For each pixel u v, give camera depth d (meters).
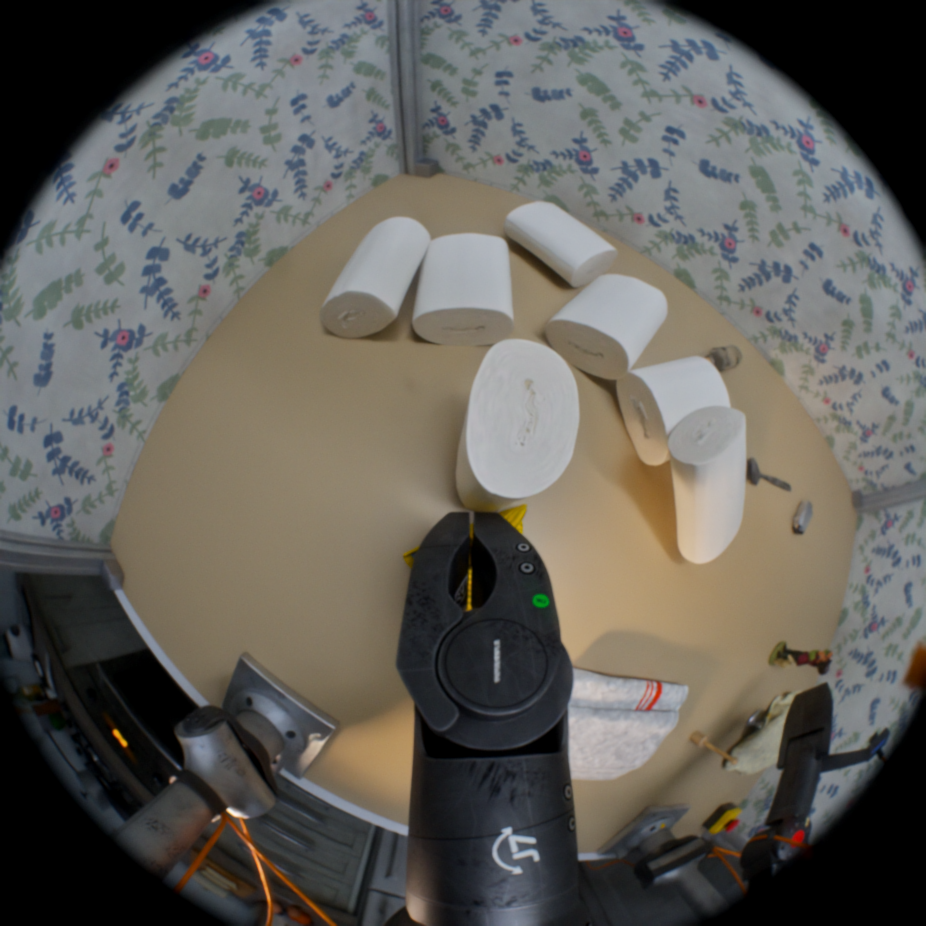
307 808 0.497
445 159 0.410
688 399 0.278
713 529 0.241
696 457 0.219
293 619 0.284
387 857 0.387
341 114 0.224
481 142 0.345
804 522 0.309
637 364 0.364
